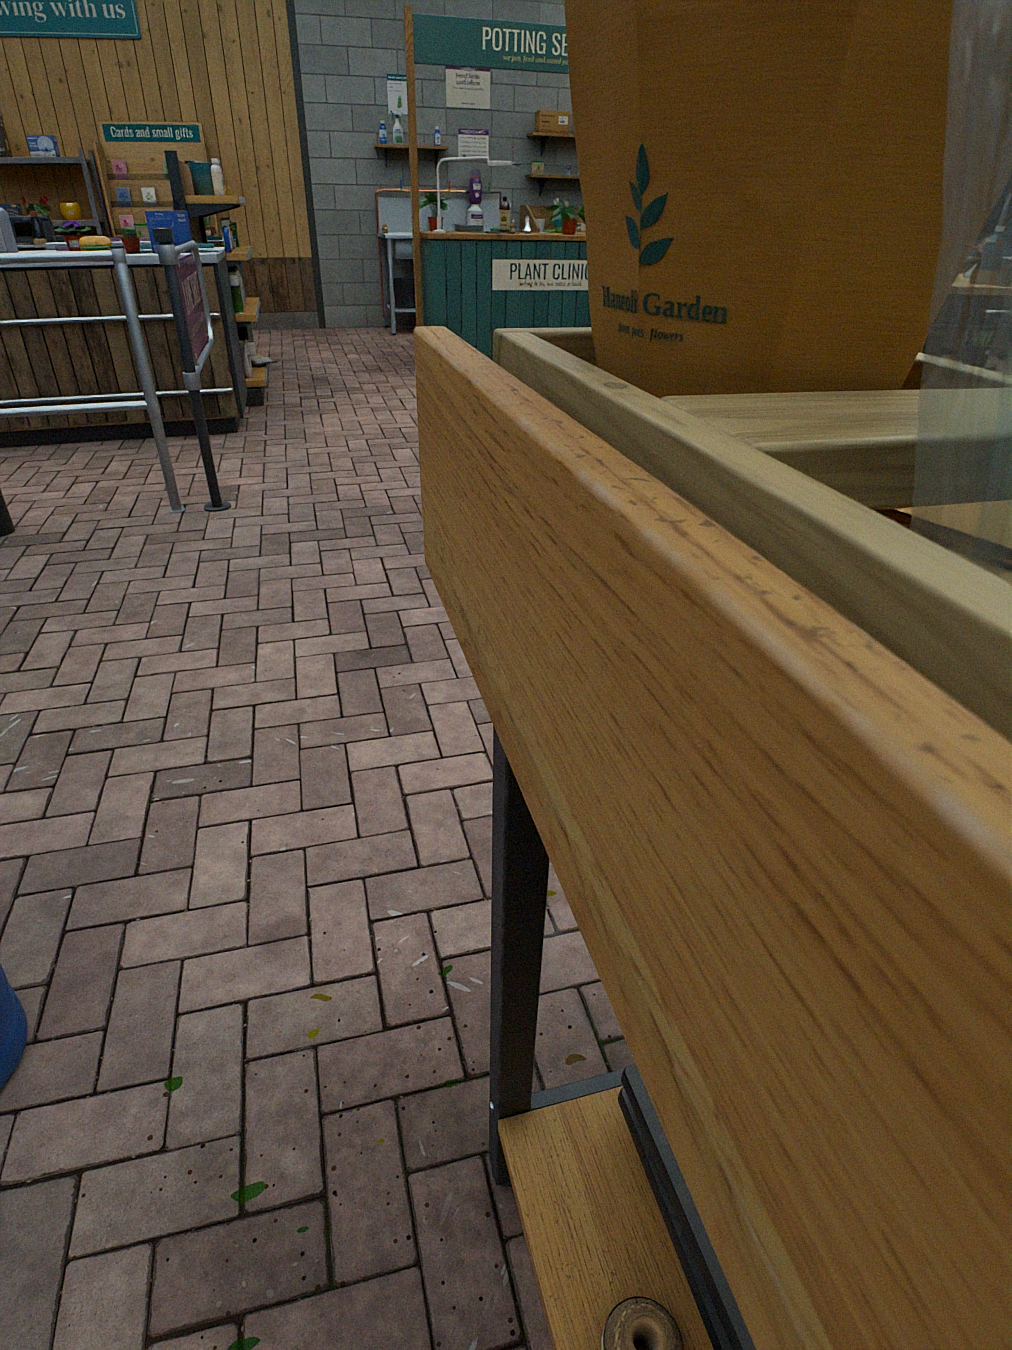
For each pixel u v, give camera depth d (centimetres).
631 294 30.7
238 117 620.3
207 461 283.8
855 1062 10.8
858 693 10.4
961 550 46.2
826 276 26.8
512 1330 80.1
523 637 26.5
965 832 8.3
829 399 27.2
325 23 599.8
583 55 29.1
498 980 67.1
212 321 355.4
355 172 665.6
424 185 685.8
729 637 12.8
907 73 22.5
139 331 254.0
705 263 27.9
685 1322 65.5
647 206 28.0
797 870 11.7
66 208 597.1
